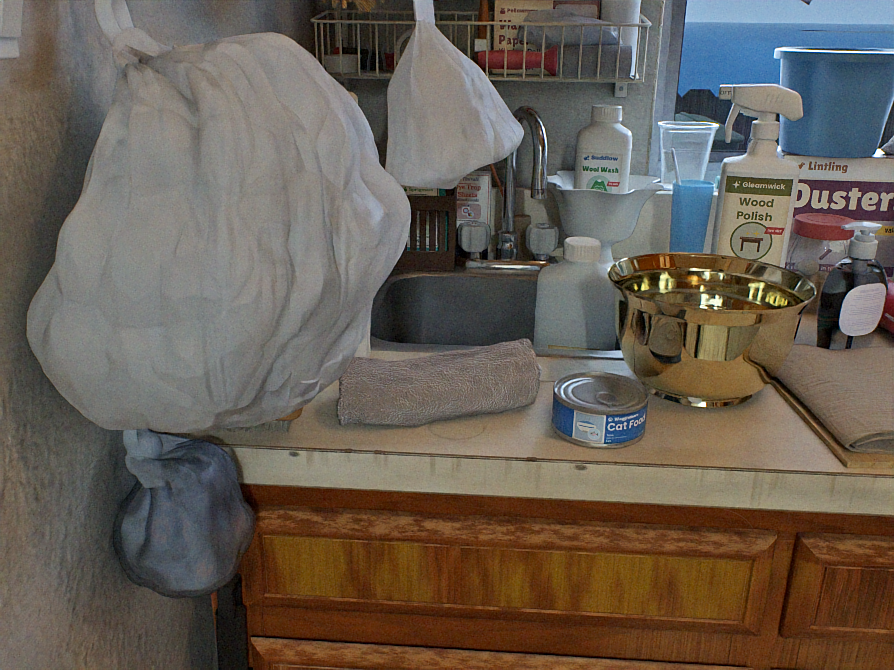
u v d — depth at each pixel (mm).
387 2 1250
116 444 663
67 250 487
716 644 811
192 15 785
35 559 552
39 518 555
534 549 769
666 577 767
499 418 798
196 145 499
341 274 559
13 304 517
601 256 1238
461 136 829
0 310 504
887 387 806
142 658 727
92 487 626
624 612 784
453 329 1267
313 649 832
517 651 832
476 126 836
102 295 491
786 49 1102
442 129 818
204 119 491
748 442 758
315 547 784
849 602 761
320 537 782
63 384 516
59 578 584
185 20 769
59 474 578
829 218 1077
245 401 536
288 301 523
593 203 1172
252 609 838
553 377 891
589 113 1285
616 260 1327
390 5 1252
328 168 540
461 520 771
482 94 877
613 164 1181
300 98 535
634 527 763
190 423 532
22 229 524
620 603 780
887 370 843
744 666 817
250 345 506
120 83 517
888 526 752
